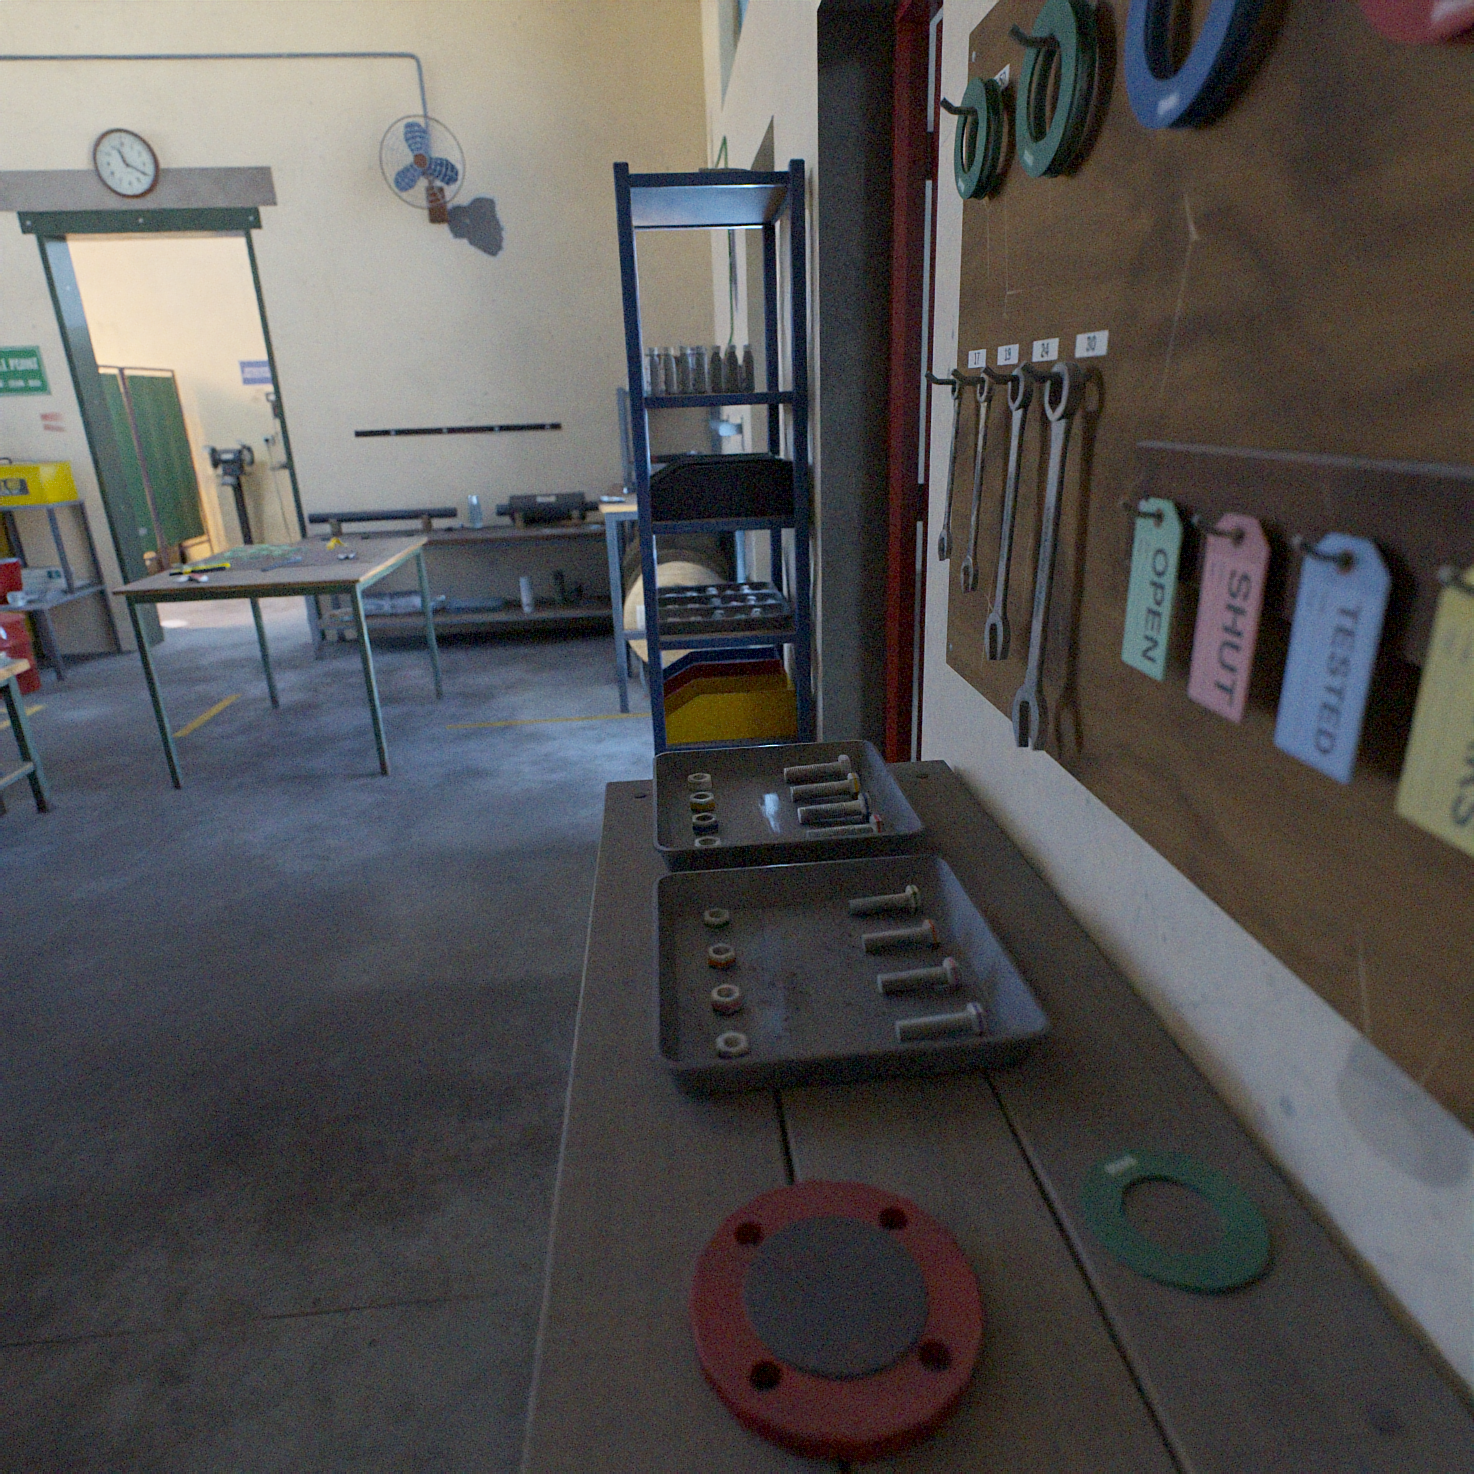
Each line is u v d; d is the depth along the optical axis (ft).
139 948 8.432
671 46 16.719
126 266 26.801
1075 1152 2.118
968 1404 1.601
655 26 16.600
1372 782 1.673
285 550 13.730
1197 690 2.017
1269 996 2.113
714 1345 1.658
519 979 7.775
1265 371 1.894
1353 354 1.654
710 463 8.298
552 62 16.634
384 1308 4.973
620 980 2.806
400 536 17.940
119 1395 4.579
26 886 9.632
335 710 14.934
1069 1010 2.598
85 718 14.986
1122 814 2.623
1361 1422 1.552
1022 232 3.059
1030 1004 2.436
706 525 7.842
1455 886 1.508
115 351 27.471
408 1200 5.645
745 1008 2.632
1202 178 2.065
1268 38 1.823
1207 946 2.351
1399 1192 1.756
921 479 8.230
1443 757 1.384
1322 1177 1.971
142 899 9.288
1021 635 3.287
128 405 25.129
